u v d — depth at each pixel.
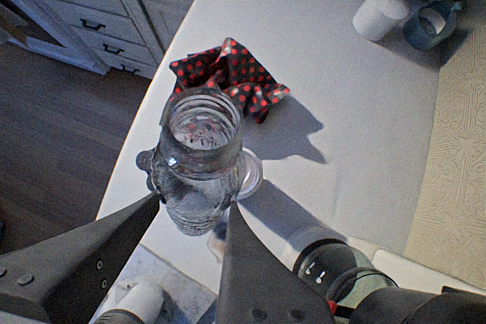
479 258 0.282
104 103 1.331
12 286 0.053
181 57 0.450
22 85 1.301
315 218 0.431
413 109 0.478
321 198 0.437
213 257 0.408
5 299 0.051
